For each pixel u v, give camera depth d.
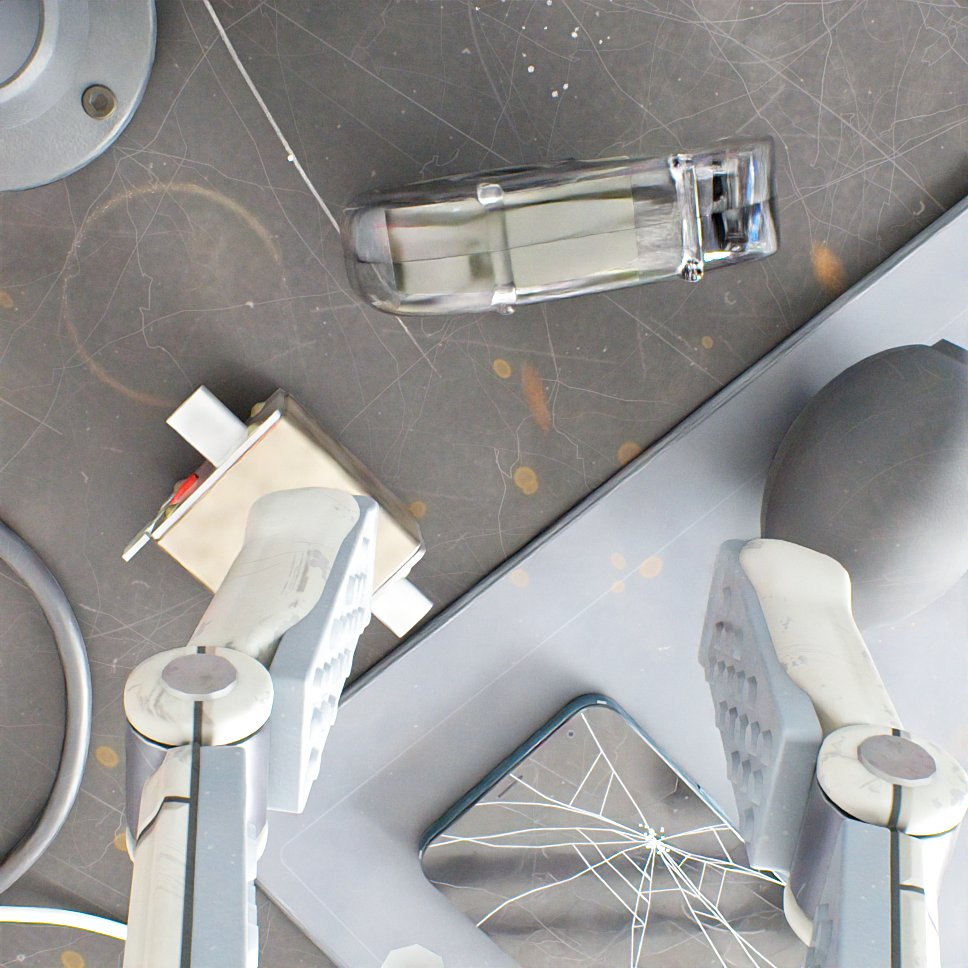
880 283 0.345
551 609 0.358
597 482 0.354
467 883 0.367
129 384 0.334
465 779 0.368
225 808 0.095
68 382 0.332
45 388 0.332
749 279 0.344
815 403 0.326
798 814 0.113
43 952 0.371
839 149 0.338
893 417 0.307
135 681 0.106
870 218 0.344
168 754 0.100
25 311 0.326
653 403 0.350
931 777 0.104
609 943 0.377
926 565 0.309
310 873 0.370
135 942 0.086
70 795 0.353
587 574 0.357
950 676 0.377
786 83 0.332
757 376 0.347
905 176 0.342
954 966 0.402
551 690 0.364
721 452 0.352
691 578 0.360
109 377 0.333
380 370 0.340
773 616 0.127
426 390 0.342
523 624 0.358
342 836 0.369
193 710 0.103
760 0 0.327
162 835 0.092
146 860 0.093
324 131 0.323
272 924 0.376
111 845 0.365
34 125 0.307
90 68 0.305
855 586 0.314
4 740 0.354
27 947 0.370
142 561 0.346
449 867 0.365
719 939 0.381
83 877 0.366
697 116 0.332
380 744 0.363
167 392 0.335
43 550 0.342
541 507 0.354
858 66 0.333
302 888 0.371
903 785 0.103
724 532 0.358
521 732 0.366
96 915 0.370
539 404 0.346
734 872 0.375
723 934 0.380
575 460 0.351
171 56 0.315
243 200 0.325
